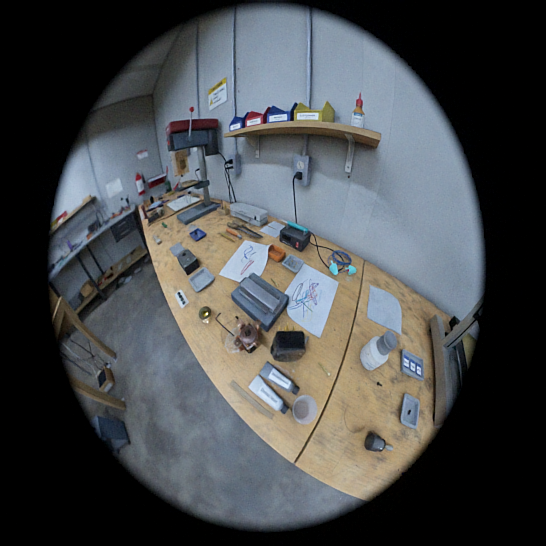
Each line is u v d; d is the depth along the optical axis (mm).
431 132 135
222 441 599
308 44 202
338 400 205
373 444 108
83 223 931
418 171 233
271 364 268
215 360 272
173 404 713
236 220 763
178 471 359
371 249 491
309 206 616
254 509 256
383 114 229
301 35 191
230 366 265
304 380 244
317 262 510
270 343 306
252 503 290
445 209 196
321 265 498
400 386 182
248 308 339
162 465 345
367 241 491
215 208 888
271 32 219
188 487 293
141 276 1696
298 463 130
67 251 654
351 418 173
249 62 363
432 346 212
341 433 157
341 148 397
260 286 376
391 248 421
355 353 271
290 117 344
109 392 537
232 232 636
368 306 360
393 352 248
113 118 736
